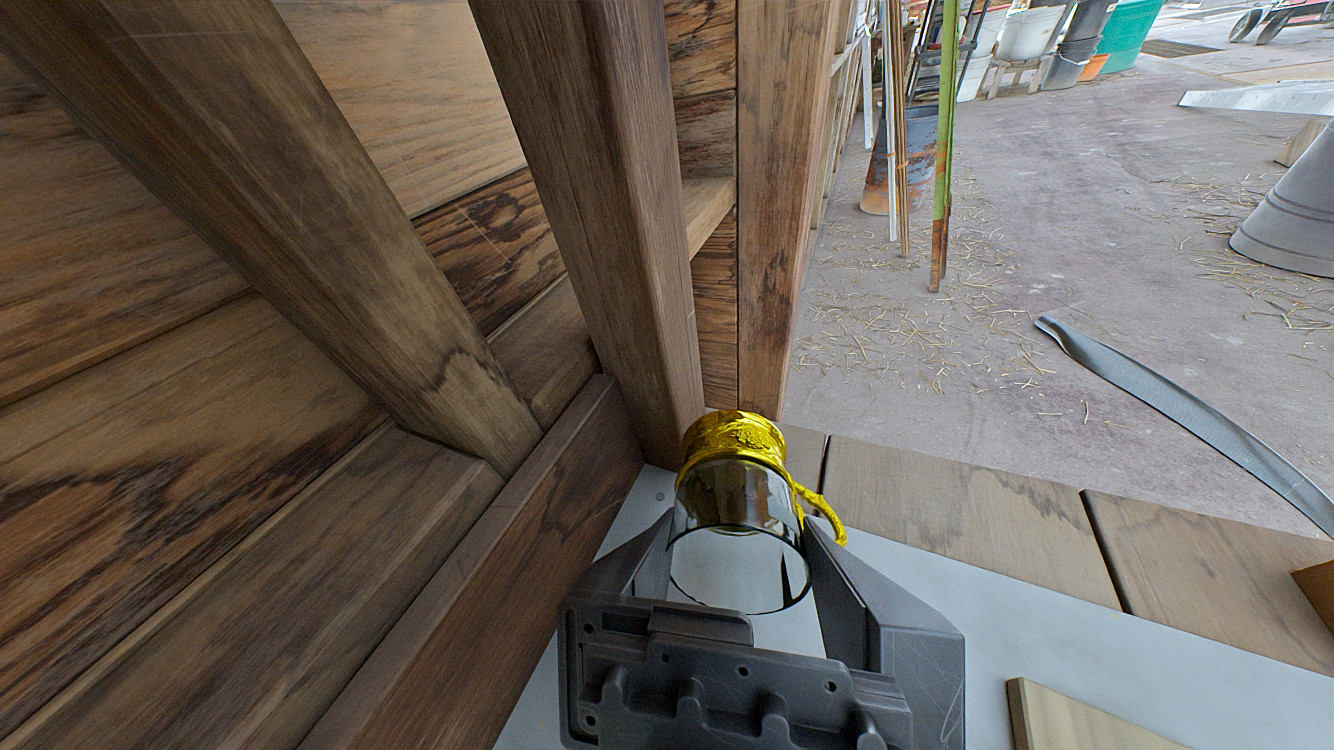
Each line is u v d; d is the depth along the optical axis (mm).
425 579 177
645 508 306
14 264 117
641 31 140
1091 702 182
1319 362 1043
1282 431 926
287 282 139
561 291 334
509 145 272
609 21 123
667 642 91
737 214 548
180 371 153
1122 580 217
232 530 177
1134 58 3747
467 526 194
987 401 1151
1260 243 1367
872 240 2071
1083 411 1066
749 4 385
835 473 300
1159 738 161
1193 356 1134
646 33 143
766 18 387
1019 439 1039
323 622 146
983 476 276
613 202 164
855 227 2234
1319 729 164
